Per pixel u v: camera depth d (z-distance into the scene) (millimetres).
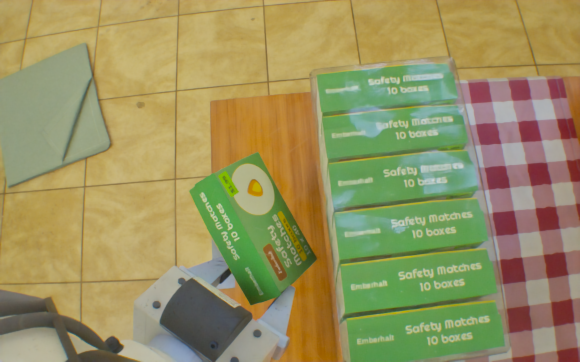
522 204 603
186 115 1646
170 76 1695
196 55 1713
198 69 1696
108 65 1727
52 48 1771
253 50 1704
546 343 550
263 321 401
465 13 1702
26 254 1538
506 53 1645
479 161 623
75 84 1695
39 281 1509
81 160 1624
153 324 363
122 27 1773
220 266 438
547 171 613
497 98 647
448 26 1689
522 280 575
